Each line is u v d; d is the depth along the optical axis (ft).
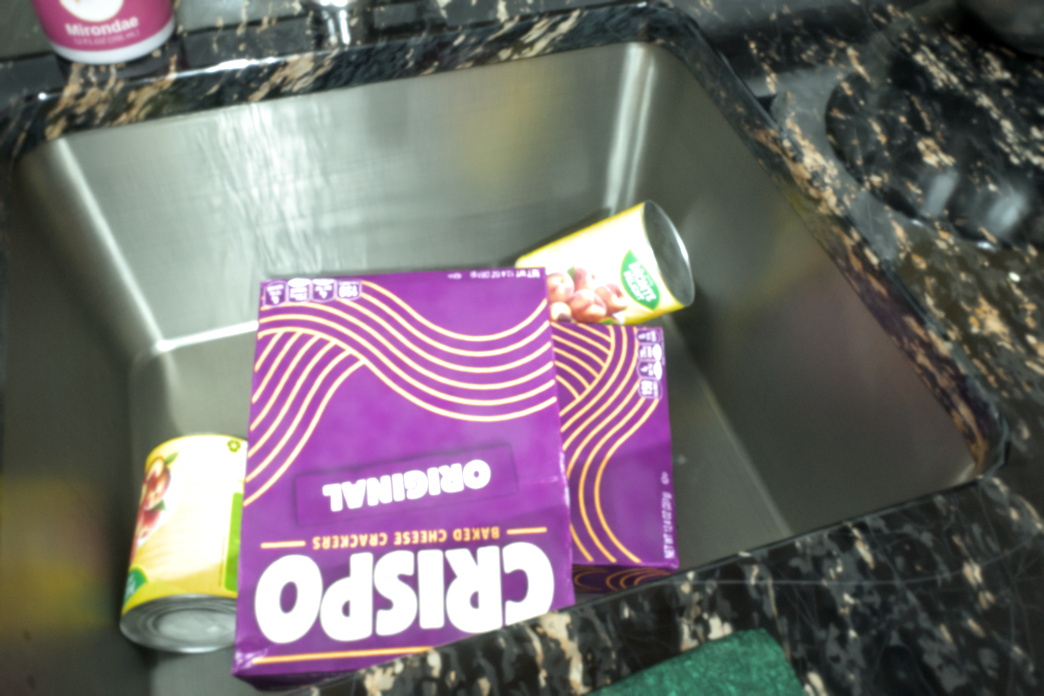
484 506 1.458
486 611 1.366
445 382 1.531
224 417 2.030
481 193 2.130
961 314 1.337
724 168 1.837
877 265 1.411
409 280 1.610
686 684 0.890
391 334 1.558
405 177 2.023
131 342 2.086
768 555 1.084
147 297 2.040
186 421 2.021
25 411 1.402
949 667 1.005
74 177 1.760
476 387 1.531
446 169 2.044
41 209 1.728
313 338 1.555
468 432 1.503
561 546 1.429
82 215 1.821
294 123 1.831
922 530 1.111
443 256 2.243
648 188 2.201
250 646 1.337
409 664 0.990
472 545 1.423
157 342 2.141
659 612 1.035
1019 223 1.466
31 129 1.629
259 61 1.695
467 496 1.464
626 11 1.867
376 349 1.547
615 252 1.913
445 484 1.472
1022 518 1.125
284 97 1.769
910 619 1.038
